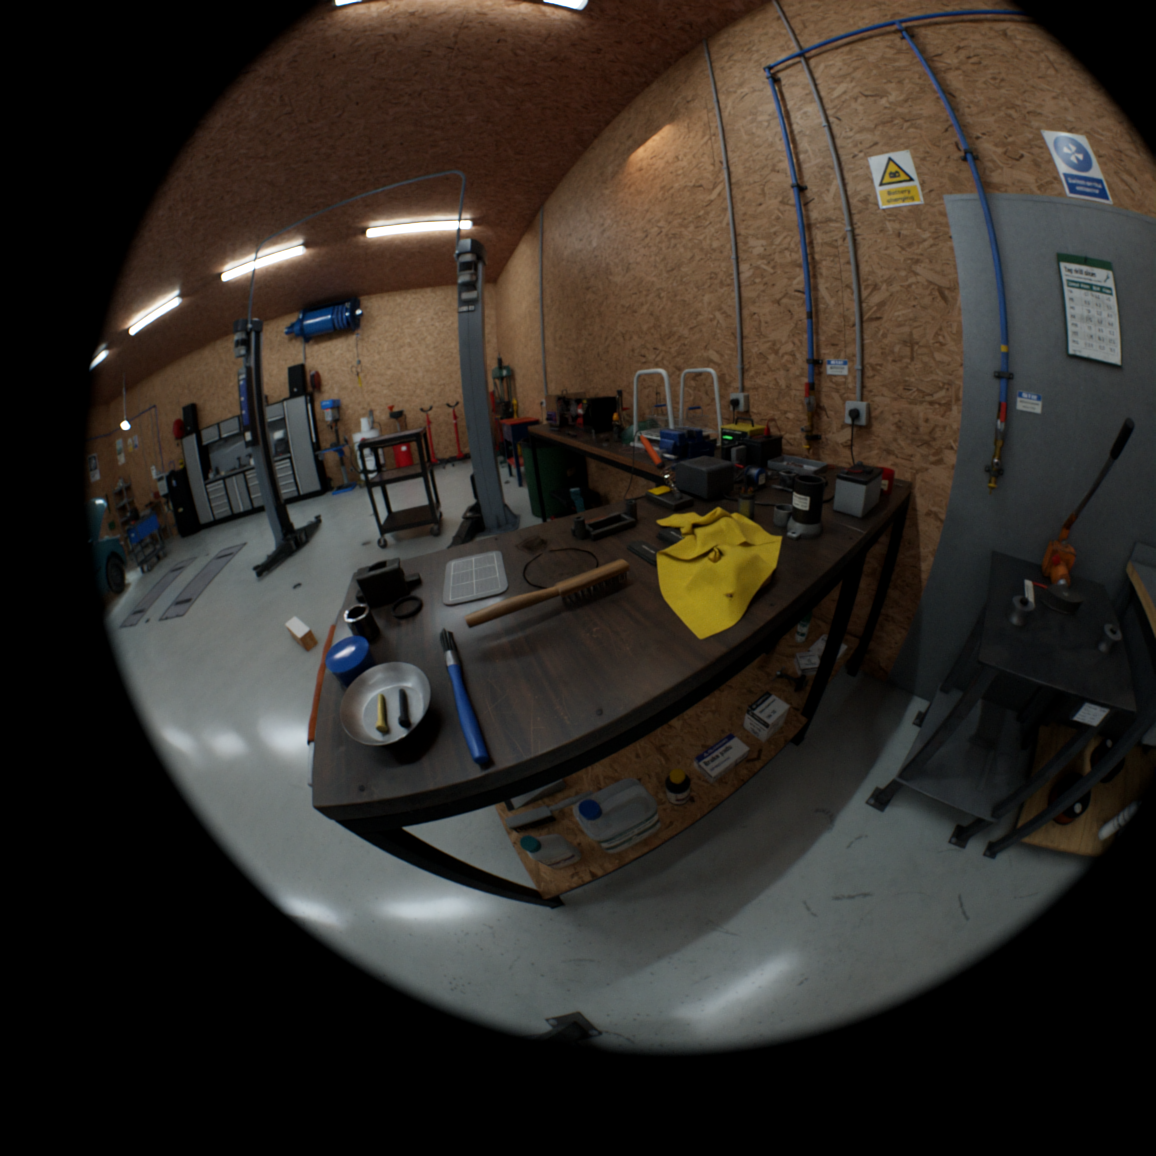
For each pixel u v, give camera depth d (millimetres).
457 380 5985
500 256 4615
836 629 787
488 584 554
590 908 357
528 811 548
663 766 786
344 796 112
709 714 984
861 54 447
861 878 342
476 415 2722
